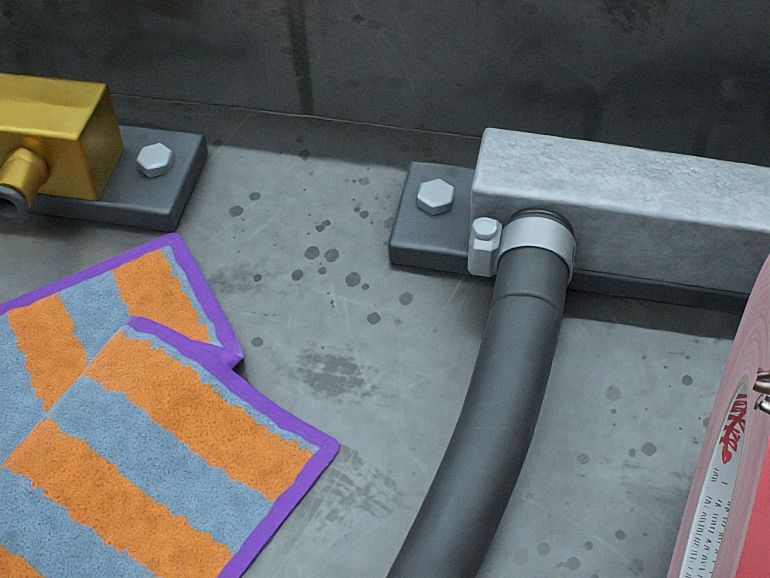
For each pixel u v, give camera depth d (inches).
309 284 16.60
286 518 14.20
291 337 16.00
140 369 15.01
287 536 14.06
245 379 15.57
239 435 14.89
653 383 15.35
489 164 15.41
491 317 14.39
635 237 15.22
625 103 17.17
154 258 16.89
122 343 15.39
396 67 17.59
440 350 15.80
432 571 12.51
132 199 17.13
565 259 14.77
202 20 17.62
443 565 12.56
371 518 14.19
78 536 13.81
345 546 13.95
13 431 15.02
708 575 12.03
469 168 17.35
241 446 14.80
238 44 17.88
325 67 17.90
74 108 16.39
